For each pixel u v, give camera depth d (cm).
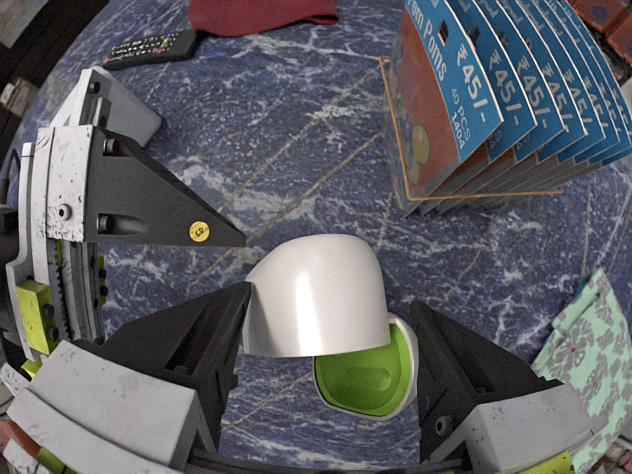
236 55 30.5
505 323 24.0
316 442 24.5
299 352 8.6
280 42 30.1
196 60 31.2
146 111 26.6
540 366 21.7
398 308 25.5
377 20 29.4
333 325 8.7
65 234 7.8
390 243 26.2
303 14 28.6
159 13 34.1
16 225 8.8
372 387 12.1
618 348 18.3
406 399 9.1
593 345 19.6
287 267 9.7
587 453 16.8
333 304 9.0
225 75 30.3
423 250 25.8
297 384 25.5
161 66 31.9
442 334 9.4
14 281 6.5
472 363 7.6
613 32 18.7
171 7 34.0
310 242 9.9
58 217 7.4
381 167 27.1
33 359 7.0
